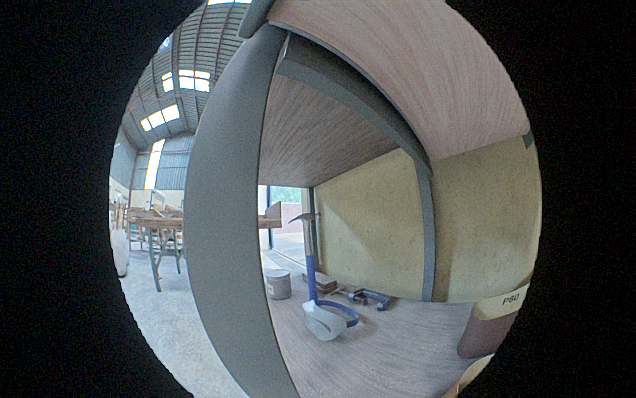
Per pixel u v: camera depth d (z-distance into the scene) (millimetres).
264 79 67
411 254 443
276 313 384
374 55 69
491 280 143
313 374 148
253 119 62
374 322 303
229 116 53
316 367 168
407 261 454
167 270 730
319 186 961
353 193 705
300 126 337
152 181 3110
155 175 3296
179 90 2150
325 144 442
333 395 92
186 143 4896
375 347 206
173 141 4175
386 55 66
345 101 102
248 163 59
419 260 412
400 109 130
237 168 55
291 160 530
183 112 3416
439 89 81
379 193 578
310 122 326
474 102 67
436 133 163
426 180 351
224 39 1423
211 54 1689
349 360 182
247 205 57
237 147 56
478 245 224
